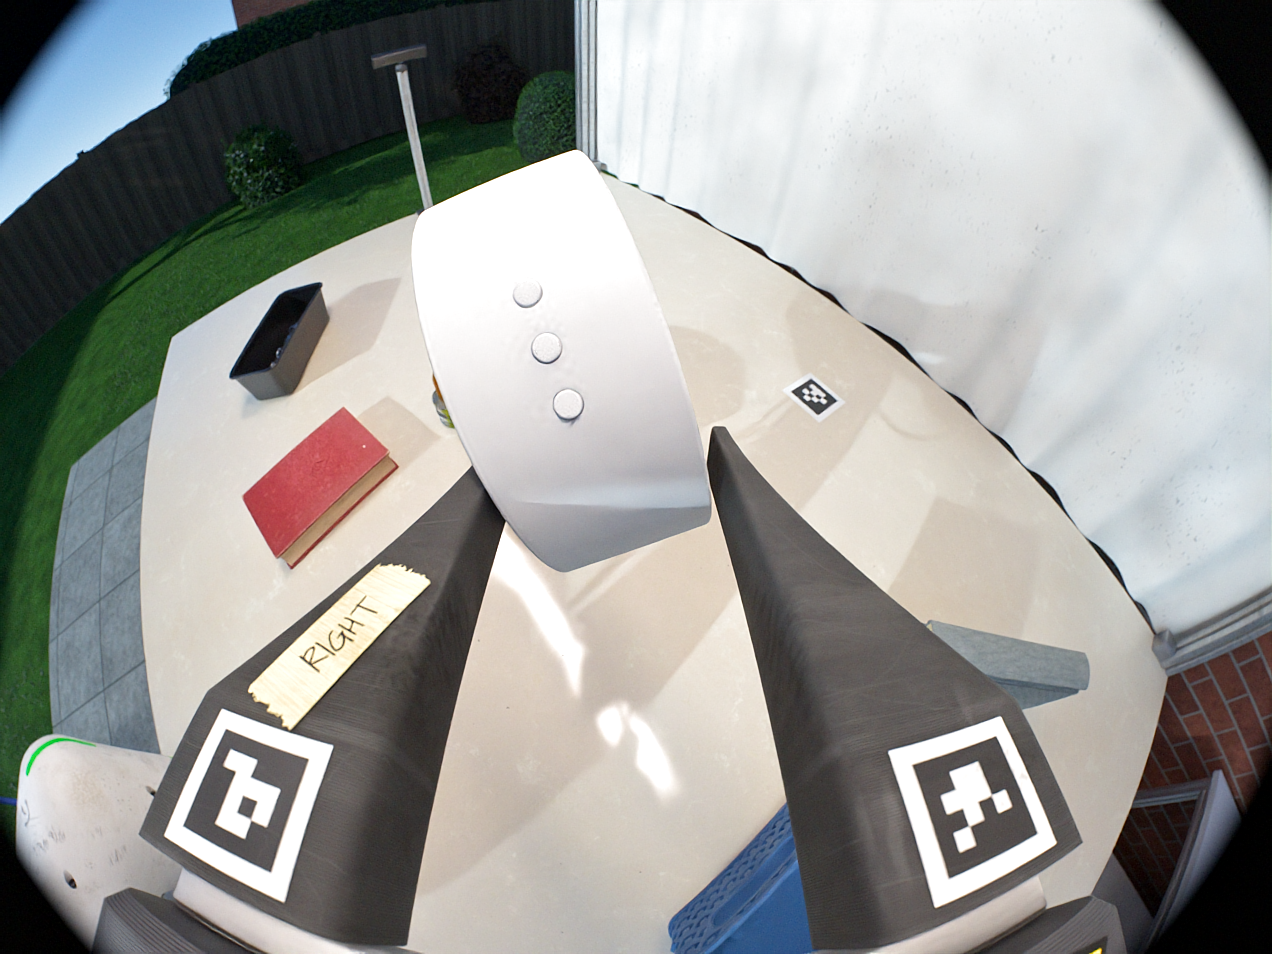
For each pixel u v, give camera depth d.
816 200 0.700
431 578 0.059
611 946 0.246
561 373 0.071
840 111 0.543
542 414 0.073
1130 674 0.341
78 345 2.242
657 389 0.073
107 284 3.038
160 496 0.480
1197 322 0.224
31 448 1.491
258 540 0.456
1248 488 0.195
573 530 0.088
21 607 0.881
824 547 0.066
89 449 1.508
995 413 0.580
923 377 0.666
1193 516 0.295
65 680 0.790
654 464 0.080
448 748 0.349
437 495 0.507
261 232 2.974
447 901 0.261
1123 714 0.309
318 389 0.608
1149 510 0.369
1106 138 0.226
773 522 0.072
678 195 0.975
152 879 0.113
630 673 0.402
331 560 0.451
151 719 0.845
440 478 0.521
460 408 0.071
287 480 0.470
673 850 0.303
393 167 3.666
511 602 0.438
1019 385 0.521
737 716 0.377
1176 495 0.319
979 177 0.423
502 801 0.325
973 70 0.323
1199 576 0.288
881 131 0.505
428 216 0.080
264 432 0.557
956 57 0.328
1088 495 0.464
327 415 0.577
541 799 0.329
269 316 0.623
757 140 0.708
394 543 0.065
